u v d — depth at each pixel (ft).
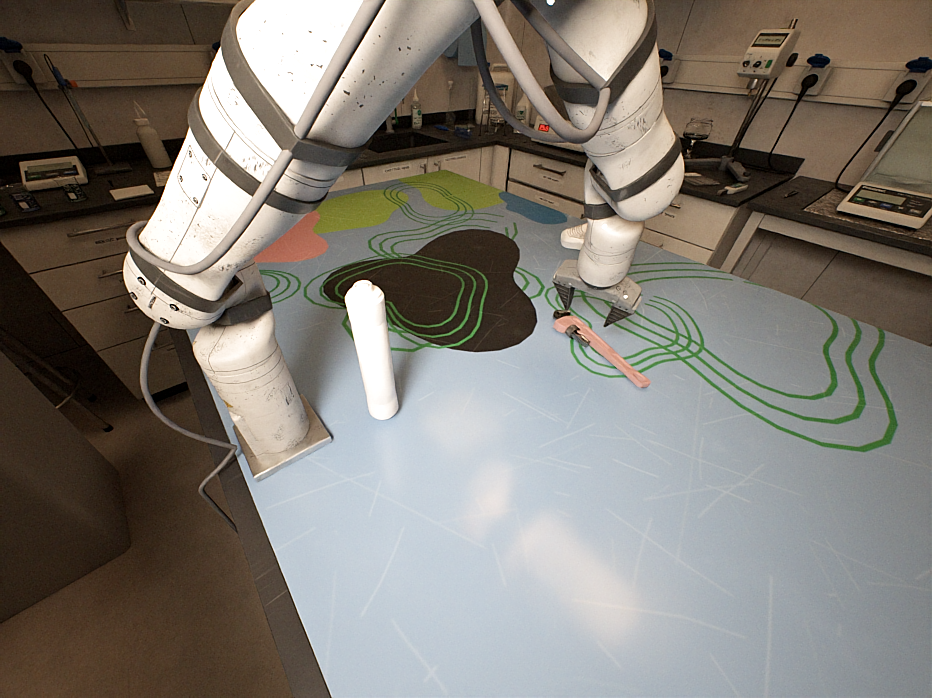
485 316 2.812
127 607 3.615
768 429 2.027
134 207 4.091
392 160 5.606
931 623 1.354
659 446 1.930
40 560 3.393
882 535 1.596
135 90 4.949
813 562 1.507
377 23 0.557
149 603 3.643
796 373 2.379
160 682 3.201
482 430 1.990
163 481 4.638
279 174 0.710
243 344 1.396
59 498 3.221
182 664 3.295
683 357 2.482
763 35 4.189
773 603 1.394
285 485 1.727
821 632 1.327
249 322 1.422
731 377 2.340
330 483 1.739
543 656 1.263
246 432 1.647
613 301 1.884
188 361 2.385
